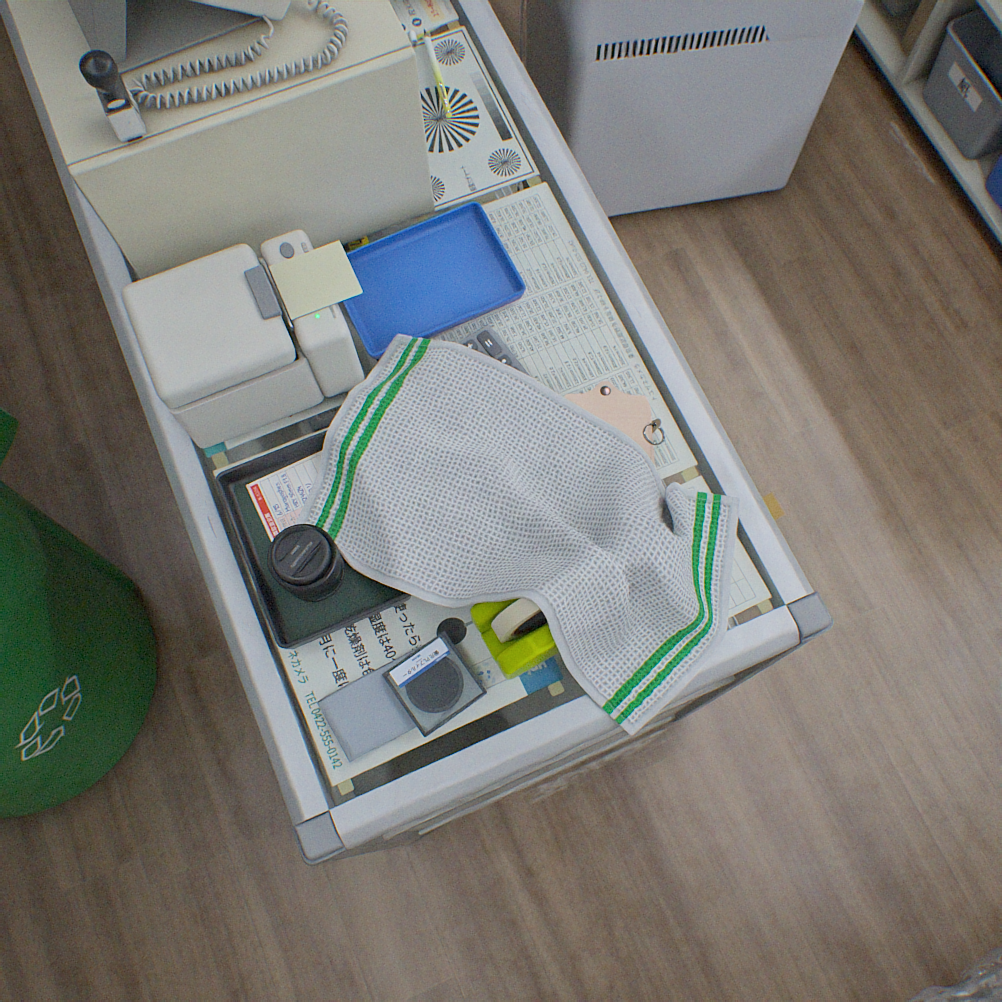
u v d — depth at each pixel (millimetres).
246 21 946
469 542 1030
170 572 1991
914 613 1969
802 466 2065
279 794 1858
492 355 1110
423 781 979
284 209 1067
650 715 1008
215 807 1851
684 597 985
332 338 988
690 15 1677
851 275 2206
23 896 1801
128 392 2113
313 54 942
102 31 894
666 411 1115
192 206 1003
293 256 1013
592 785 1865
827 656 1942
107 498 2039
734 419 2098
